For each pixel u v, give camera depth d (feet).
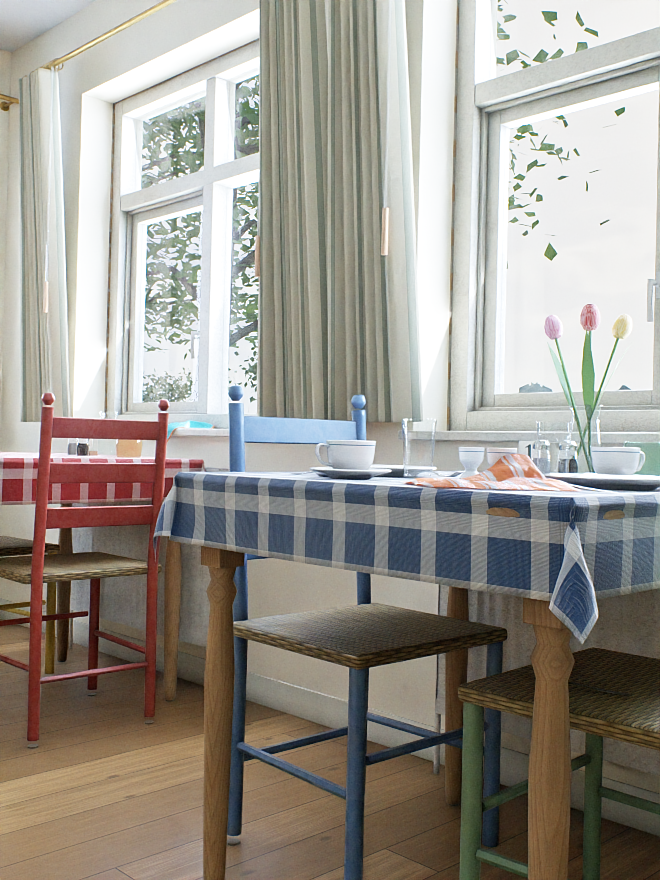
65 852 6.061
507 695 4.518
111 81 12.047
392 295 7.962
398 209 7.970
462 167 8.566
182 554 9.971
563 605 3.498
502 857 4.571
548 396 8.070
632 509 3.979
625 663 5.251
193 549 9.820
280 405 9.119
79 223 12.501
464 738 4.688
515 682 4.760
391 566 4.312
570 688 4.668
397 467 5.684
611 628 6.412
